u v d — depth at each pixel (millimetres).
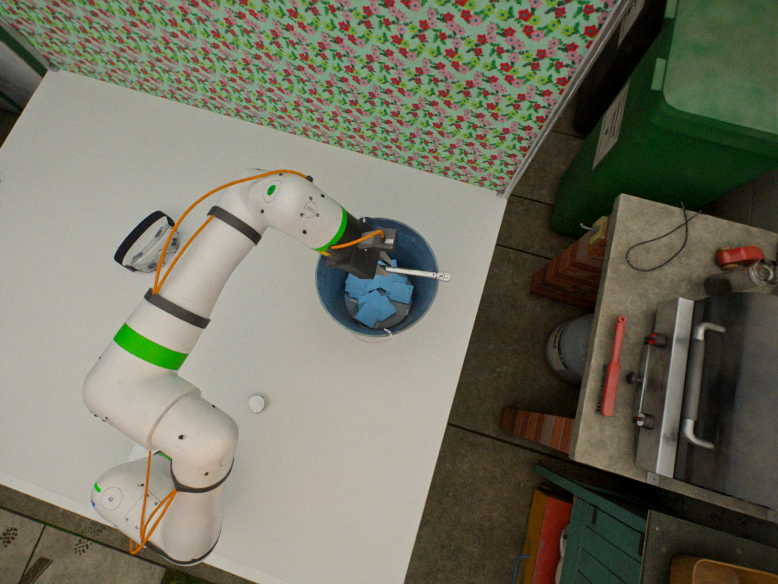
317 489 1136
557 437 1243
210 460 657
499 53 844
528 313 1996
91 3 1096
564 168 2182
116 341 687
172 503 784
